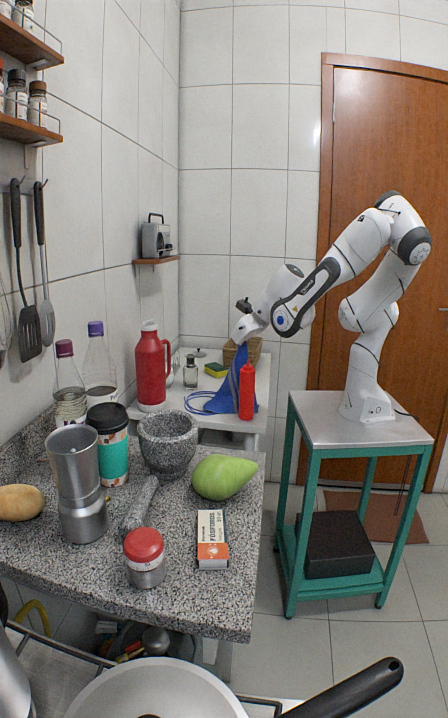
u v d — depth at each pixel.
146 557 0.446
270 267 1.816
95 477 0.529
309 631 1.260
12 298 0.659
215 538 0.532
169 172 1.606
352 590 1.274
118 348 1.212
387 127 1.488
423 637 1.159
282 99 1.550
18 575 0.475
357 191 1.616
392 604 1.330
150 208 1.407
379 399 1.173
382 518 1.831
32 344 0.691
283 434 2.076
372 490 2.074
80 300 0.935
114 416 0.647
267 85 1.541
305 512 1.141
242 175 1.703
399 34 1.321
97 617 1.088
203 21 1.485
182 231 1.844
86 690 0.261
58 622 0.844
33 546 0.513
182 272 1.910
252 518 0.603
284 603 1.393
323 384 1.943
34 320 0.689
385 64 1.380
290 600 1.276
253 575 0.491
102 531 0.547
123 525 0.532
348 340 1.845
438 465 1.930
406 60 1.357
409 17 1.278
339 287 1.776
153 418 0.743
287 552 1.466
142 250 1.291
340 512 1.537
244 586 0.473
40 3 0.561
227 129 1.645
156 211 1.483
